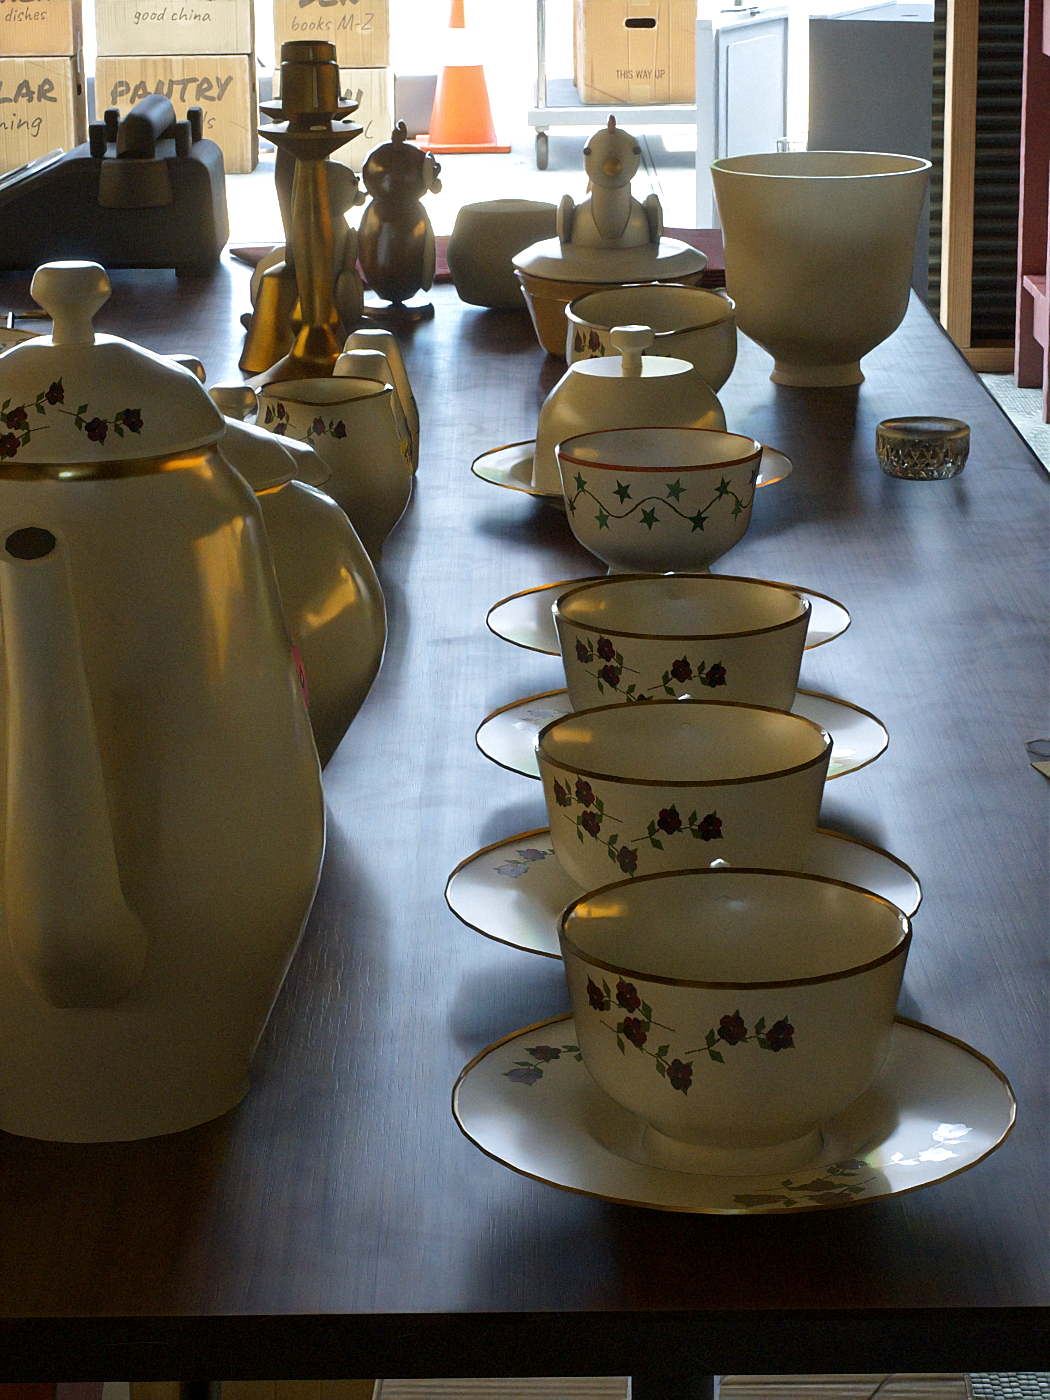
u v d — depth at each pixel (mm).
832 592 1499
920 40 6639
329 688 1168
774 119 7169
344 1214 871
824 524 1629
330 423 1523
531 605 1409
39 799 822
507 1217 868
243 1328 811
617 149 2016
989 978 1031
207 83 9036
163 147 2440
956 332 6123
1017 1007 1007
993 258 6177
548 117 9020
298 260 1811
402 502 1554
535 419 1890
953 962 1045
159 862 876
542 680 1364
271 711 899
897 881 1062
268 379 1942
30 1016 893
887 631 1433
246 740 889
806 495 1692
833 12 6752
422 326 2195
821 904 914
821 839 1103
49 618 797
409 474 1560
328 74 1782
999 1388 2363
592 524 1489
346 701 1181
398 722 1308
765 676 1179
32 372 880
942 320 6170
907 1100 897
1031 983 1026
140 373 885
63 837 826
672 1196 835
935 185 6143
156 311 2265
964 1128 875
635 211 2059
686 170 9077
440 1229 861
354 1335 812
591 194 2044
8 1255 849
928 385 1976
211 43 9017
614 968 849
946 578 1522
